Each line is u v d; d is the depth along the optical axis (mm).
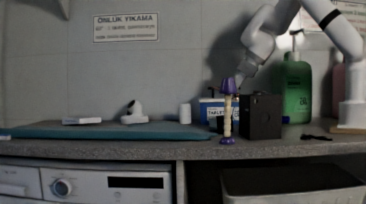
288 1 1027
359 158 1384
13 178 837
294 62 1167
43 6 1372
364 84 912
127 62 1383
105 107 1394
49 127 1063
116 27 1370
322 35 1366
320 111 1385
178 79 1384
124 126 1184
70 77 1389
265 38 1092
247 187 1259
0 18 1332
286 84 1160
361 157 1384
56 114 1399
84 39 1379
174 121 1333
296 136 897
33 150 777
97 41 1375
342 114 945
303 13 1357
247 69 1104
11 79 1393
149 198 834
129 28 1370
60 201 840
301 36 1368
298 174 1259
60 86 1392
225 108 812
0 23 1336
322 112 1385
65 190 815
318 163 1268
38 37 1380
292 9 1033
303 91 1161
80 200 838
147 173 831
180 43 1376
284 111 1172
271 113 859
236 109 1191
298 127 1080
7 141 821
